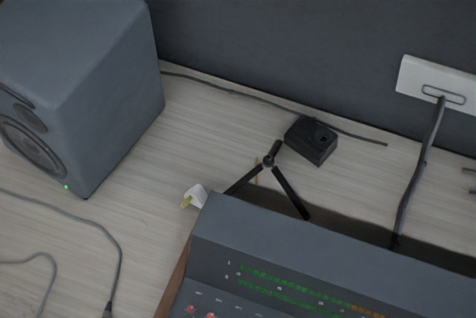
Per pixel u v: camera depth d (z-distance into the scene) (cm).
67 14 138.3
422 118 157.6
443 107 147.0
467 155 162.0
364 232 154.0
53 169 151.7
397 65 147.8
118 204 157.2
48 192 158.5
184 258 144.9
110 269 152.3
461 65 141.9
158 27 163.9
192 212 156.3
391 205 156.0
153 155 161.0
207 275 142.7
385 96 156.2
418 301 133.9
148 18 140.8
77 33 136.8
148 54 147.0
